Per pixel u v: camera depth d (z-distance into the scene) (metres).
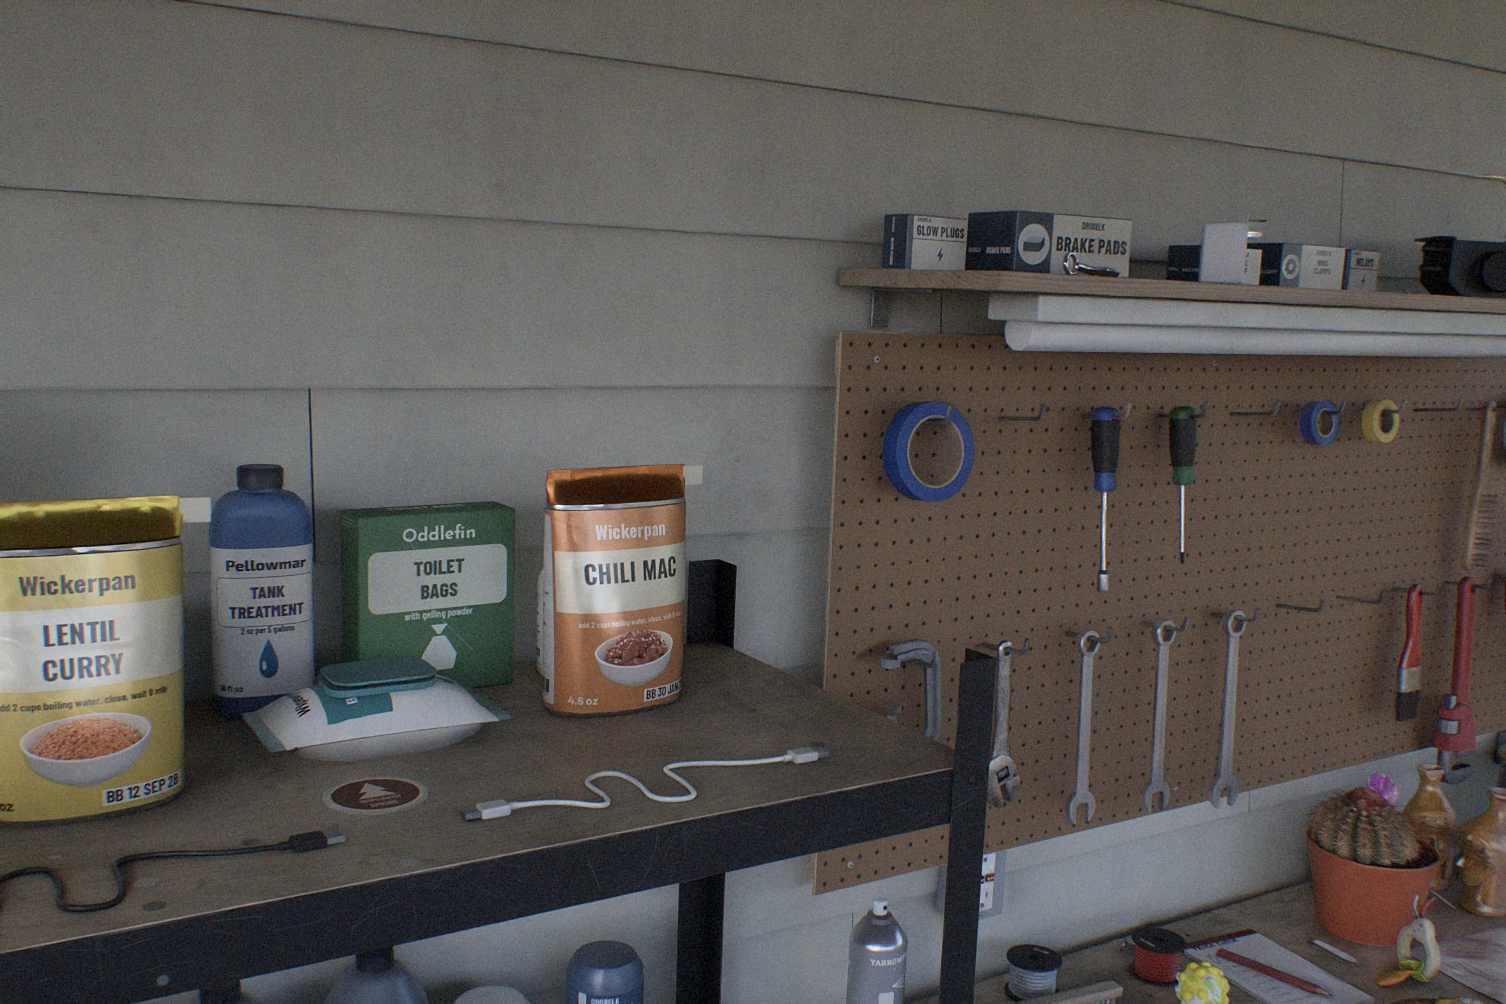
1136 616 1.856
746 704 1.292
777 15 1.488
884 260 1.533
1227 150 1.903
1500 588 2.329
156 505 0.987
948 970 1.169
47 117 1.139
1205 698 1.960
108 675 0.954
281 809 0.994
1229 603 1.956
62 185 1.149
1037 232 1.542
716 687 1.343
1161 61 1.804
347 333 1.296
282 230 1.257
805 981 1.725
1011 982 1.803
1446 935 2.029
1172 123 1.824
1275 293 1.575
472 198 1.337
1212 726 1.978
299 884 0.874
